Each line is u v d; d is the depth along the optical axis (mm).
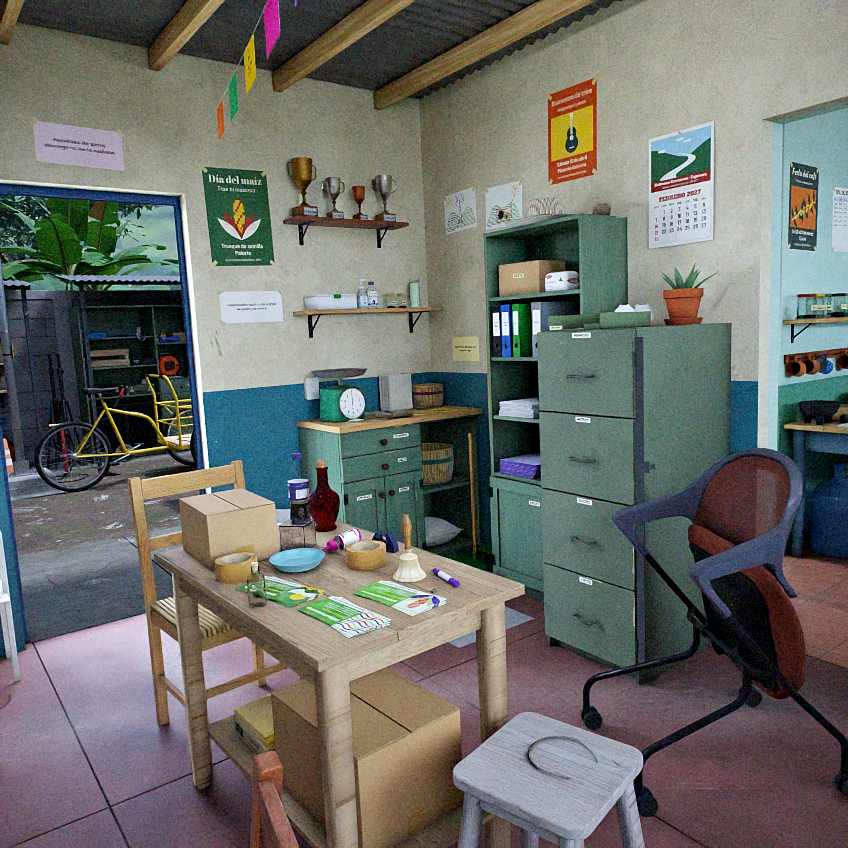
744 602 1973
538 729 1562
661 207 2978
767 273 2716
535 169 3530
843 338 4240
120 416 8315
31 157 3041
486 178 3819
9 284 7224
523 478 3416
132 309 8711
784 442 3905
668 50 2880
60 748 2379
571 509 2756
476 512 4158
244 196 3614
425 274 4330
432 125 4131
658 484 2586
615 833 1861
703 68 2770
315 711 1731
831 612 3166
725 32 2684
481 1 2984
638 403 2443
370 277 4098
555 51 3344
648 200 3035
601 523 2642
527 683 2664
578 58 3243
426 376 4392
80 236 10025
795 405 3947
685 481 2687
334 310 3749
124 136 3255
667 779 2070
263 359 3744
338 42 3114
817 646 2850
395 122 4118
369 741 1593
